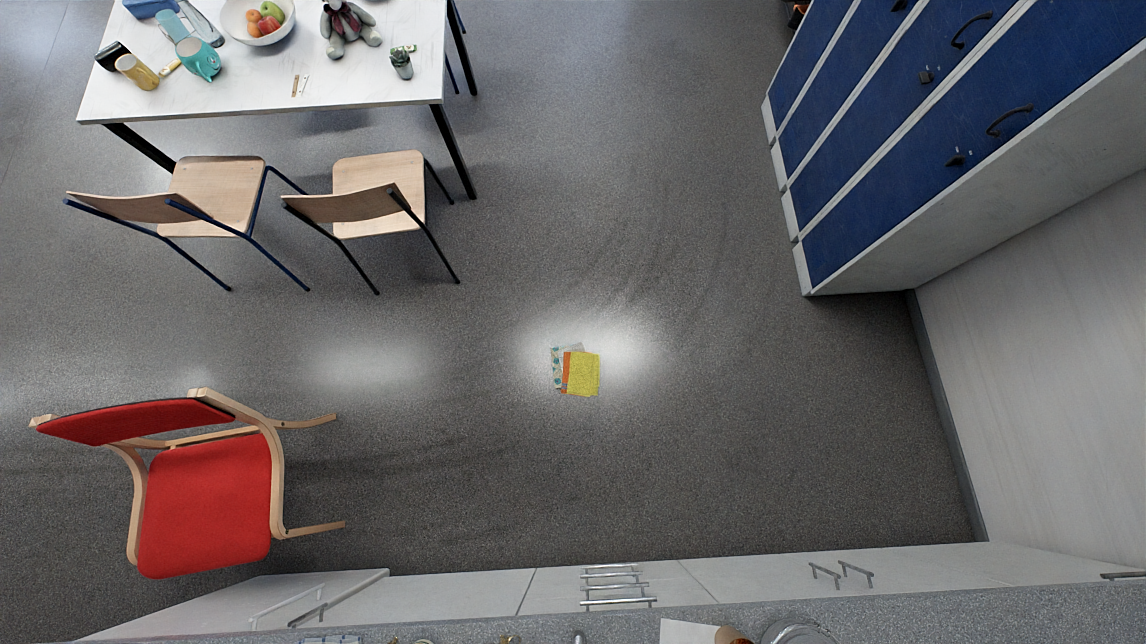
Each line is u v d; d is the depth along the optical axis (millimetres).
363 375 2160
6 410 2144
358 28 1758
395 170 1961
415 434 2074
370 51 1792
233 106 1724
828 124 1931
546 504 1975
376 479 2019
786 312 2213
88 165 2547
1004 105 1156
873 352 2146
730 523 1939
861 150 1723
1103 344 1407
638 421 2072
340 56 1764
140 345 2226
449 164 2503
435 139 2554
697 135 2528
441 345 2197
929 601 1050
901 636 1031
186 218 1702
